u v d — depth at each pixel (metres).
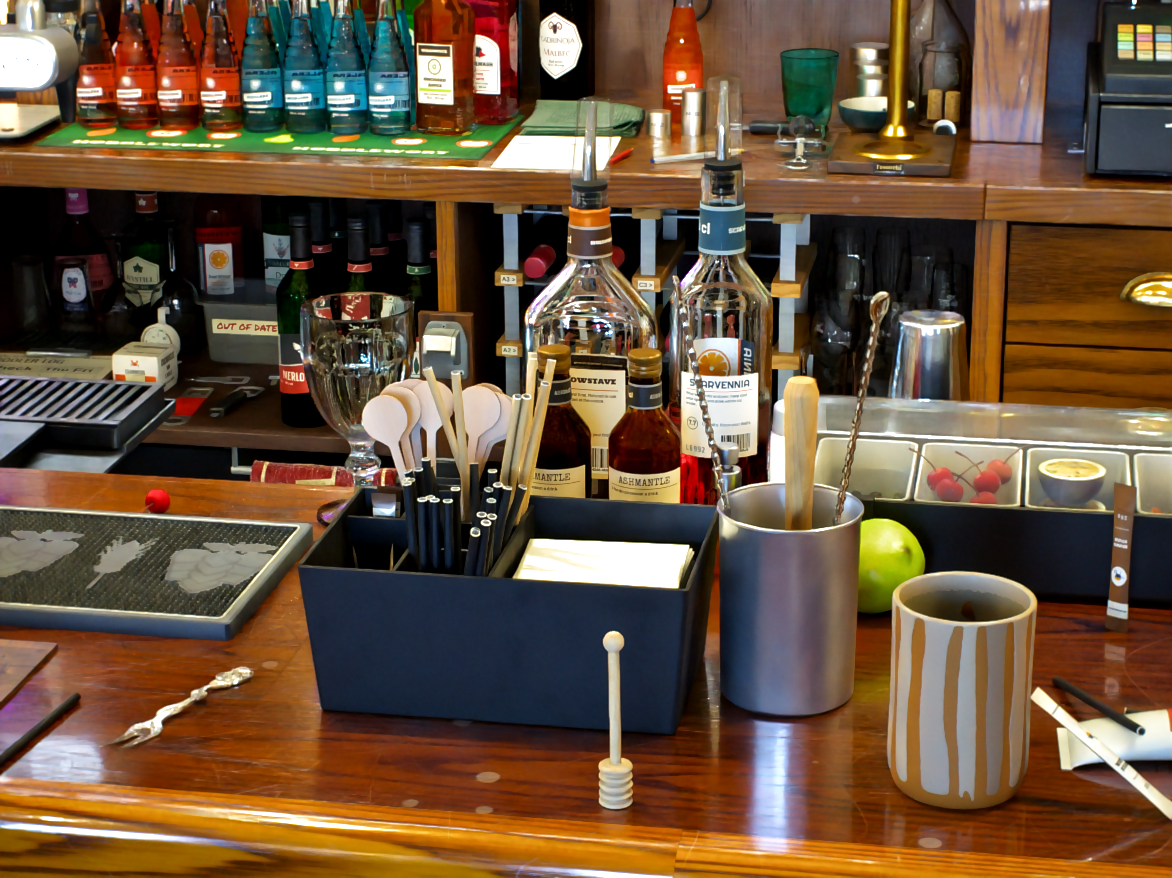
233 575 1.821
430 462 1.658
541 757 1.557
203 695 1.636
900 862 1.423
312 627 1.601
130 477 2.068
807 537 1.567
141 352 3.671
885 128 3.349
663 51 3.791
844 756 1.555
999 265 3.214
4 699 1.640
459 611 1.577
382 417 1.693
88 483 2.054
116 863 1.494
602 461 1.905
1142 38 3.233
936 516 1.786
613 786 1.485
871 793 1.506
